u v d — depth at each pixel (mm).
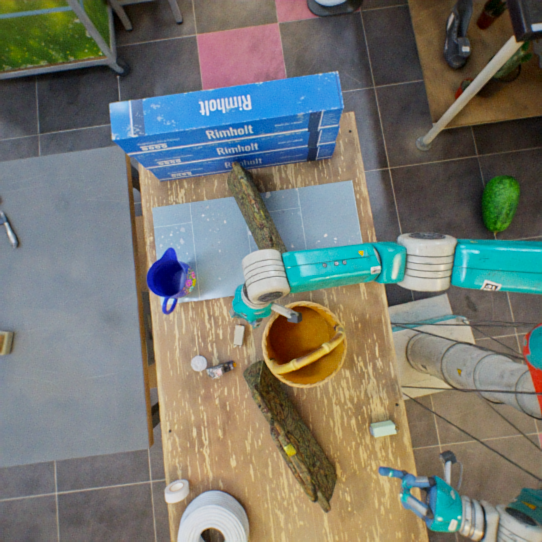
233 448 767
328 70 1721
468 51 1408
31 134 1730
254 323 593
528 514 532
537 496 617
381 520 739
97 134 1719
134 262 820
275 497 752
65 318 804
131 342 793
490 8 1452
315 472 645
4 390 788
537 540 471
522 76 1495
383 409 767
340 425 765
